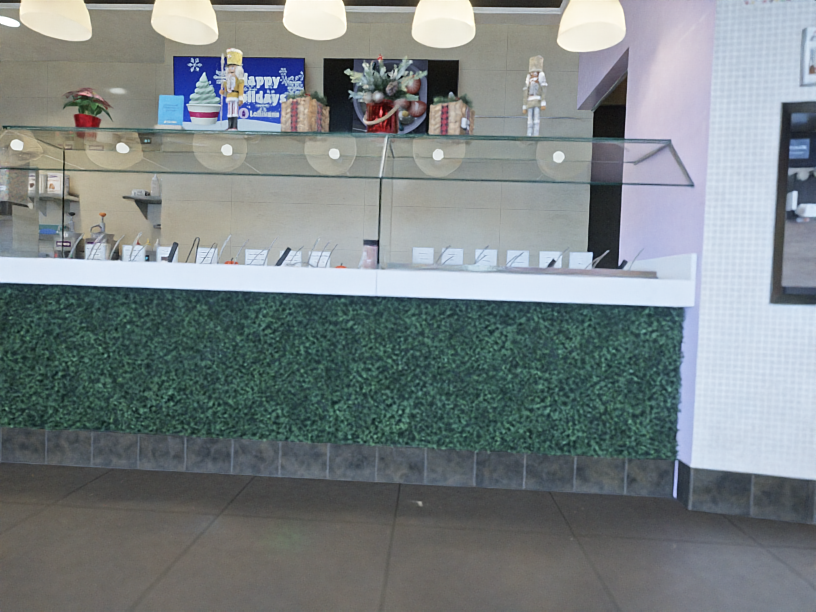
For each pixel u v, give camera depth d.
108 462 2.241
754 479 1.957
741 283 1.958
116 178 4.805
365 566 1.526
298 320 2.176
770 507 1.948
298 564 1.524
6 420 2.237
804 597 1.446
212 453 2.217
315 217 3.968
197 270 2.122
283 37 3.938
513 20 3.794
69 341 2.245
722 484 1.982
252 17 3.882
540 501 2.043
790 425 1.934
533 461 2.150
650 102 2.524
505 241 3.903
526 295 2.060
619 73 3.189
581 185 3.863
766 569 1.588
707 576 1.537
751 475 1.959
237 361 2.211
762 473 1.958
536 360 2.149
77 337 2.219
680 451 2.102
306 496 2.013
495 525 1.821
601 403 2.141
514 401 2.158
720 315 1.976
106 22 4.037
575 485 2.145
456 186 3.908
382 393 2.184
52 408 2.232
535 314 2.122
